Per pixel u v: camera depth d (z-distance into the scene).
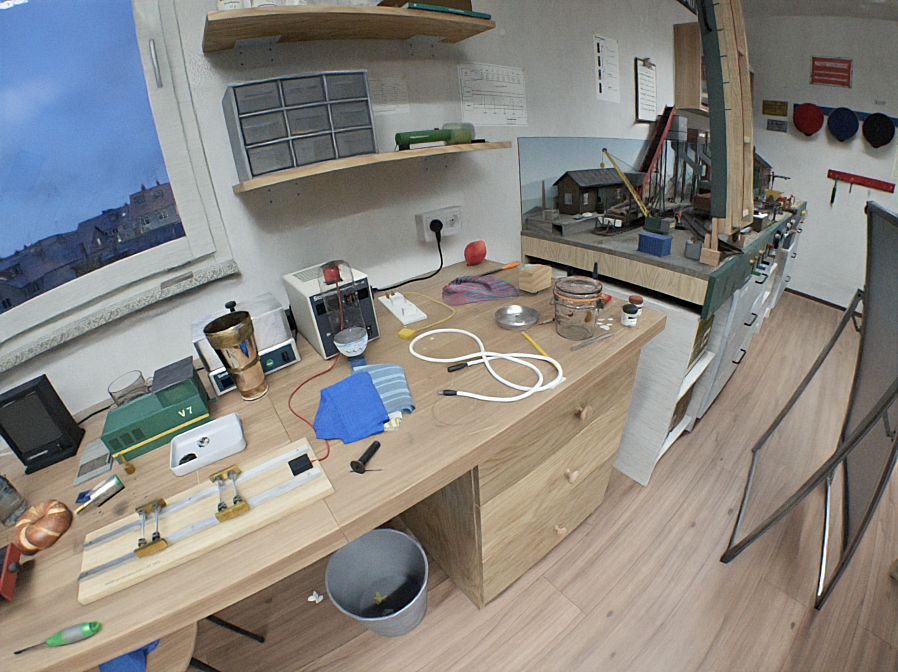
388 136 0.910
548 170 1.281
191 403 0.572
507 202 1.238
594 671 0.768
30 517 0.383
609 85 1.295
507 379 0.626
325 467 0.498
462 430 0.533
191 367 0.582
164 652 0.478
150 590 0.333
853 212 1.815
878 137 1.379
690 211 1.497
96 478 0.500
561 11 1.012
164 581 0.345
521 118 1.122
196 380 0.602
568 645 0.847
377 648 0.908
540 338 0.729
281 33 0.599
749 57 1.934
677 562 0.982
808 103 1.702
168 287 0.727
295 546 0.391
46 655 0.238
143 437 0.539
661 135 1.495
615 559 1.047
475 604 0.989
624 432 1.271
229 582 0.349
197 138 0.687
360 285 0.723
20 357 0.557
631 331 0.712
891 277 0.548
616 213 1.208
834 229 2.001
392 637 0.935
